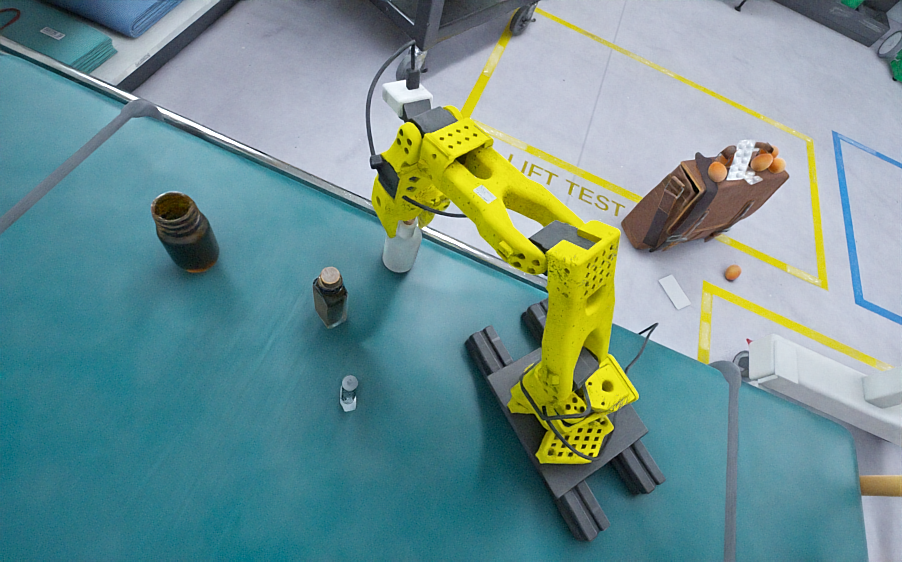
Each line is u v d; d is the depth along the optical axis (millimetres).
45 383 411
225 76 1400
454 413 488
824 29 2607
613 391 426
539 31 1913
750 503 525
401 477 448
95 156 521
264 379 458
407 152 350
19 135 510
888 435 1229
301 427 446
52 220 477
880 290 1695
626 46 2024
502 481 469
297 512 413
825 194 1885
